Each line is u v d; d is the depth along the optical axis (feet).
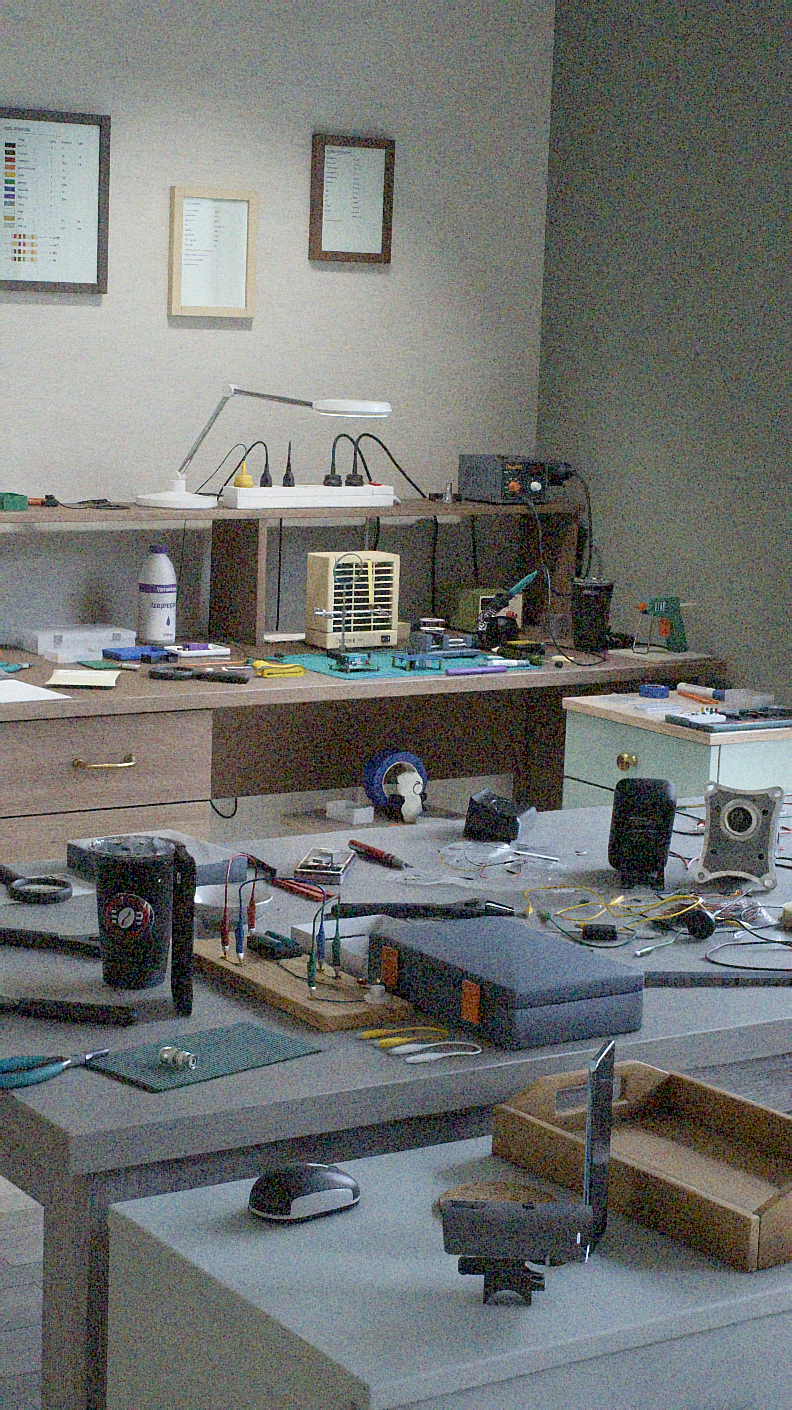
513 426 17.878
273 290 16.654
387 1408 5.642
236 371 16.595
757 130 15.851
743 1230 6.348
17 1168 7.399
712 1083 8.183
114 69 15.795
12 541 15.905
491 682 15.264
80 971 8.351
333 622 16.059
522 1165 7.066
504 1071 7.506
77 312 15.909
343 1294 6.124
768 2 15.700
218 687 14.390
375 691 14.813
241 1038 7.617
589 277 17.375
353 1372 5.678
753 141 15.888
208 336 16.442
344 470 17.166
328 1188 6.638
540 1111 7.225
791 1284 6.291
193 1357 6.332
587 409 17.477
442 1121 7.603
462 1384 5.747
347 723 17.139
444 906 9.274
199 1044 7.539
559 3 17.486
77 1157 6.752
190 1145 6.942
